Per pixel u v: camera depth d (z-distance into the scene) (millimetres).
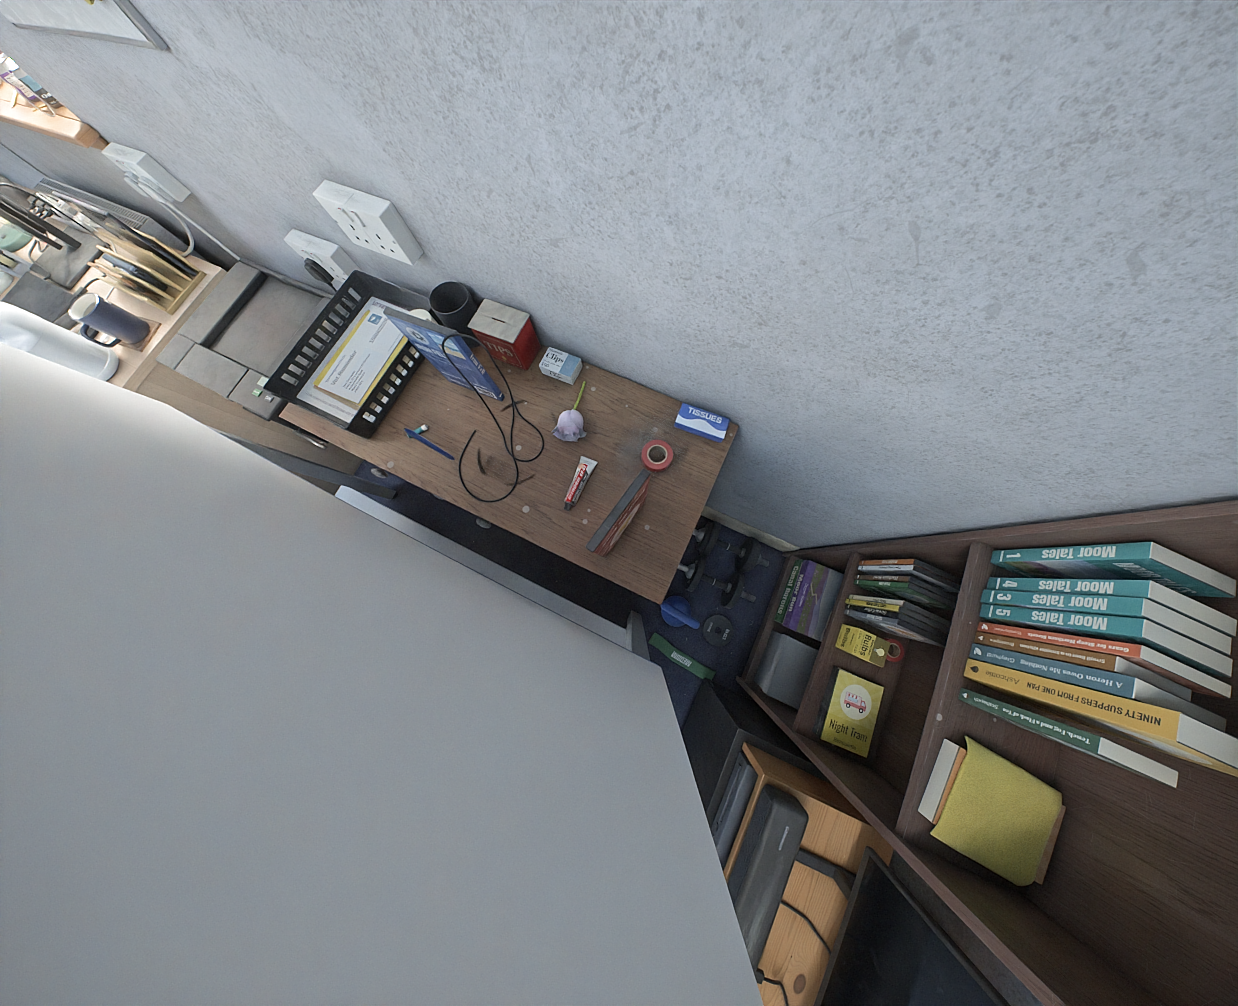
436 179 410
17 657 111
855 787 627
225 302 766
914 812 494
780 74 211
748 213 298
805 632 1109
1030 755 509
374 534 532
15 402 309
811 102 217
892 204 248
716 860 191
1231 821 338
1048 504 462
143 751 107
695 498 605
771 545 1356
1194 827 361
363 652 226
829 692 830
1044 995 287
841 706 817
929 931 428
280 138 450
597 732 272
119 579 174
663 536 591
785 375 467
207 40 346
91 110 564
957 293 282
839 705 817
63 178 992
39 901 66
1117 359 269
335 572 326
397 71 306
